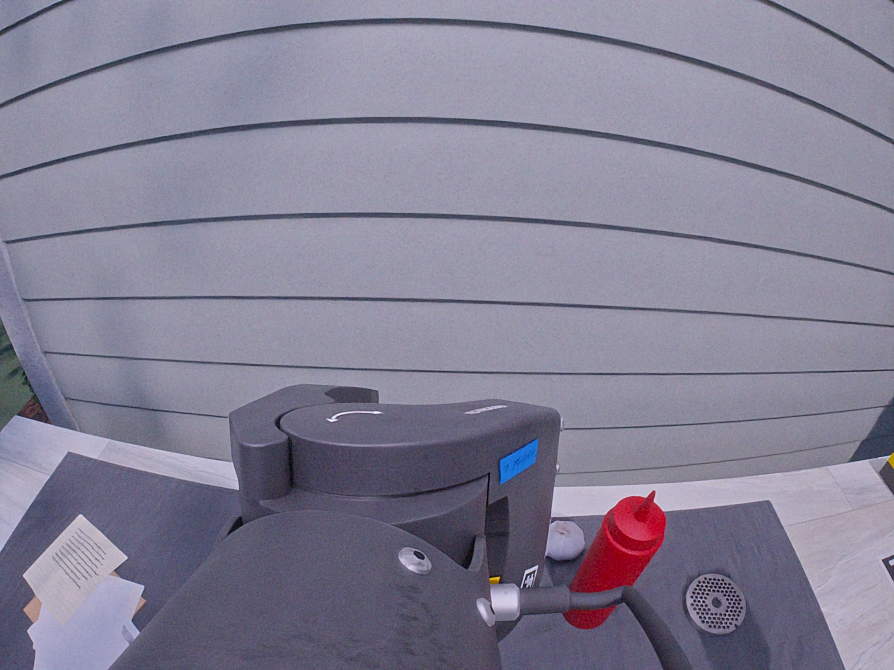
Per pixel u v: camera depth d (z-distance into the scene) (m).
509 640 0.376
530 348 0.619
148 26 0.358
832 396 0.708
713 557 0.447
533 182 0.494
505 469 0.114
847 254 0.534
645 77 0.424
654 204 0.507
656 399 0.681
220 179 0.476
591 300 0.577
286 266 0.543
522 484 0.123
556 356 0.626
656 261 0.551
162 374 0.635
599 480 0.788
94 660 0.273
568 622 0.392
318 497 0.090
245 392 0.653
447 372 0.642
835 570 0.395
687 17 0.378
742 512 0.502
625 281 0.565
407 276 0.555
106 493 0.467
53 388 0.642
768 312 0.592
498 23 0.398
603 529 0.322
